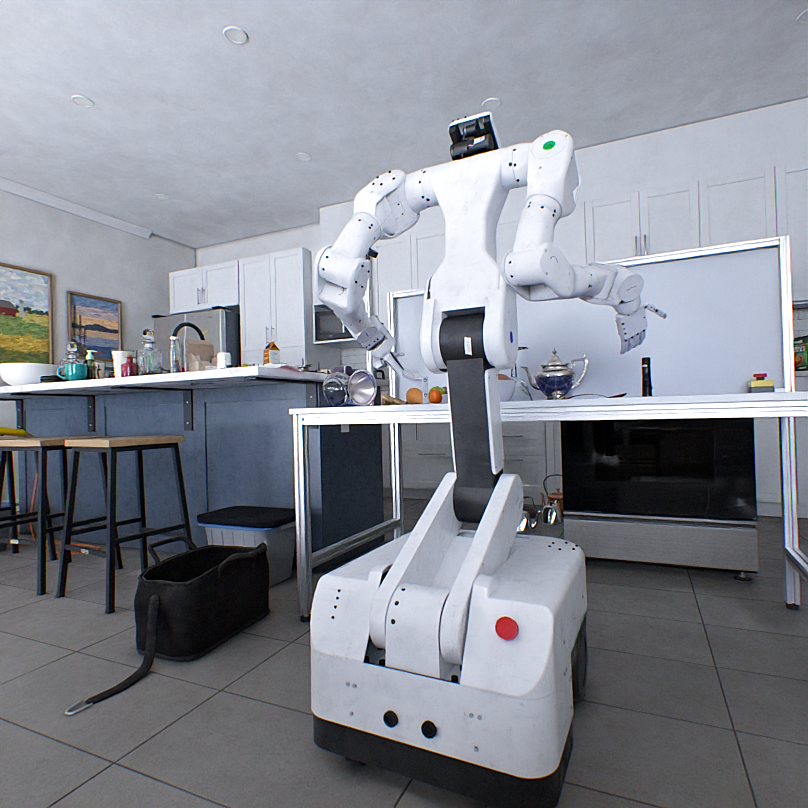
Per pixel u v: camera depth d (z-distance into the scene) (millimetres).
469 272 1277
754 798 941
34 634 1752
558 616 939
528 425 3812
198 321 4893
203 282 5168
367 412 1682
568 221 3958
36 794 998
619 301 1388
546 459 3778
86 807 961
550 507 3216
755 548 2035
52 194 4468
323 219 4911
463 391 1285
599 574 2223
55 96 3121
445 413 1560
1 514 2891
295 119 3437
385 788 990
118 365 2312
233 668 1479
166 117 3372
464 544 1298
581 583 1201
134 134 3563
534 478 3803
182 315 4981
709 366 1937
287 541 2248
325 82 3061
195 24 2581
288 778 1024
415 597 1000
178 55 2798
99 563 2602
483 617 947
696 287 1955
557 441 3734
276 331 4789
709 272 1936
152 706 1294
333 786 999
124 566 2538
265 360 2799
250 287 4926
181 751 1116
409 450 4218
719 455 2084
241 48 2759
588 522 2298
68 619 1877
